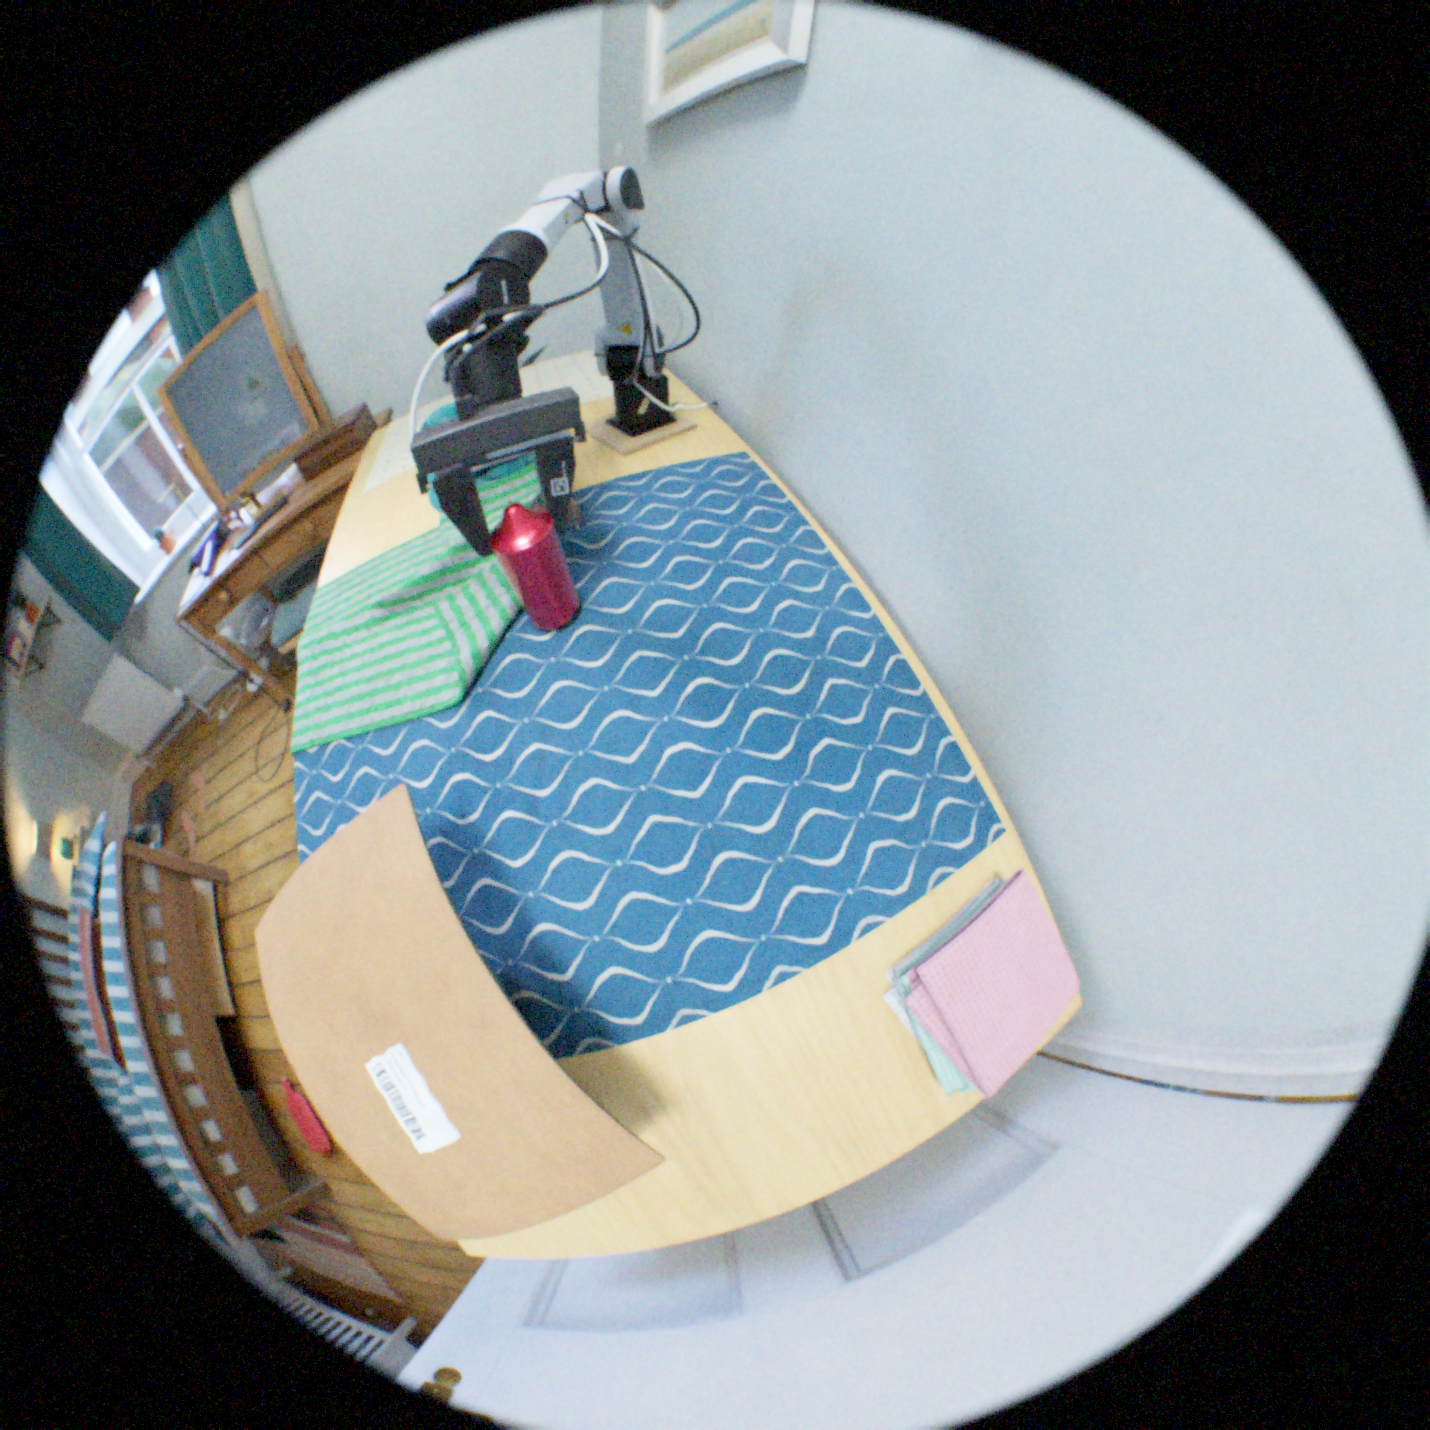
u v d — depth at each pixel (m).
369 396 0.775
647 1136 0.235
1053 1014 0.237
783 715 0.390
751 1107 0.253
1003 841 0.353
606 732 0.373
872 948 0.313
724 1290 0.166
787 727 0.385
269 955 0.163
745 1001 0.292
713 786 0.360
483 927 0.296
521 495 0.497
